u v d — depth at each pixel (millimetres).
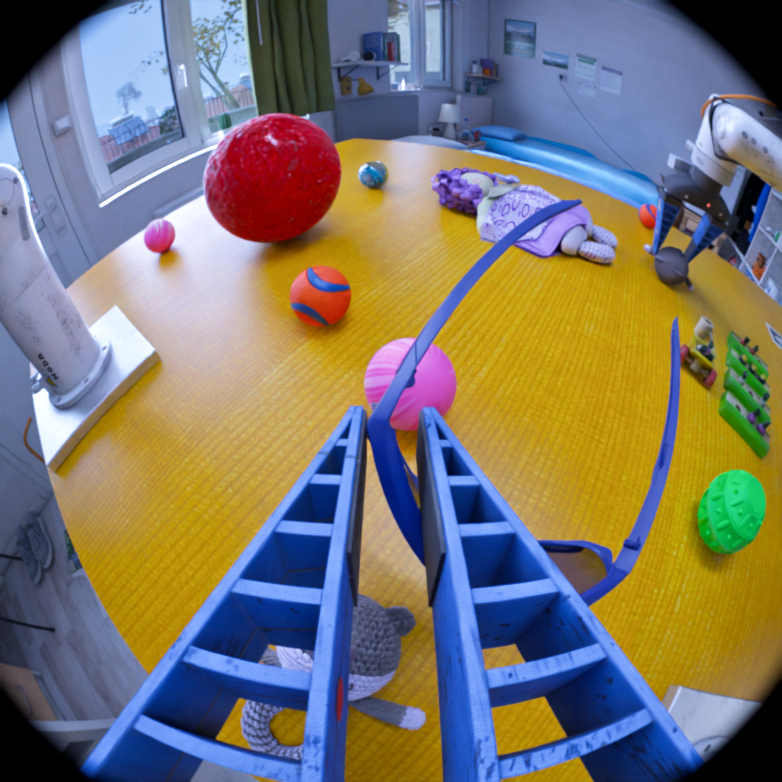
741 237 1570
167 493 245
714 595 155
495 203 498
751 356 303
